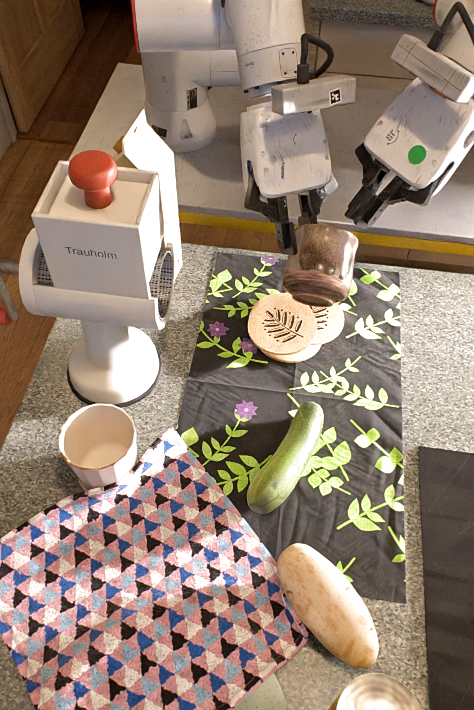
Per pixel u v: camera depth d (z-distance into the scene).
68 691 0.609
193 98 1.111
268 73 0.671
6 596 0.681
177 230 0.928
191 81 1.084
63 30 2.997
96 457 0.781
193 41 0.760
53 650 0.646
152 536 0.723
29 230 2.379
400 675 0.646
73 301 0.684
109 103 1.262
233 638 0.641
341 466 0.785
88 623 0.662
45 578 0.693
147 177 0.643
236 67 1.065
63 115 2.840
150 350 0.848
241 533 0.727
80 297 0.679
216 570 0.700
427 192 0.700
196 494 0.755
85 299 0.680
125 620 0.650
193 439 0.805
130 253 0.618
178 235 0.939
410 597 0.692
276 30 0.657
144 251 0.622
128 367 0.821
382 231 1.061
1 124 2.598
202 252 1.014
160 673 0.628
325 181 0.743
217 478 0.772
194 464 0.777
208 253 1.013
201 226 2.412
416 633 0.670
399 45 0.634
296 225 1.081
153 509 0.742
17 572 0.697
